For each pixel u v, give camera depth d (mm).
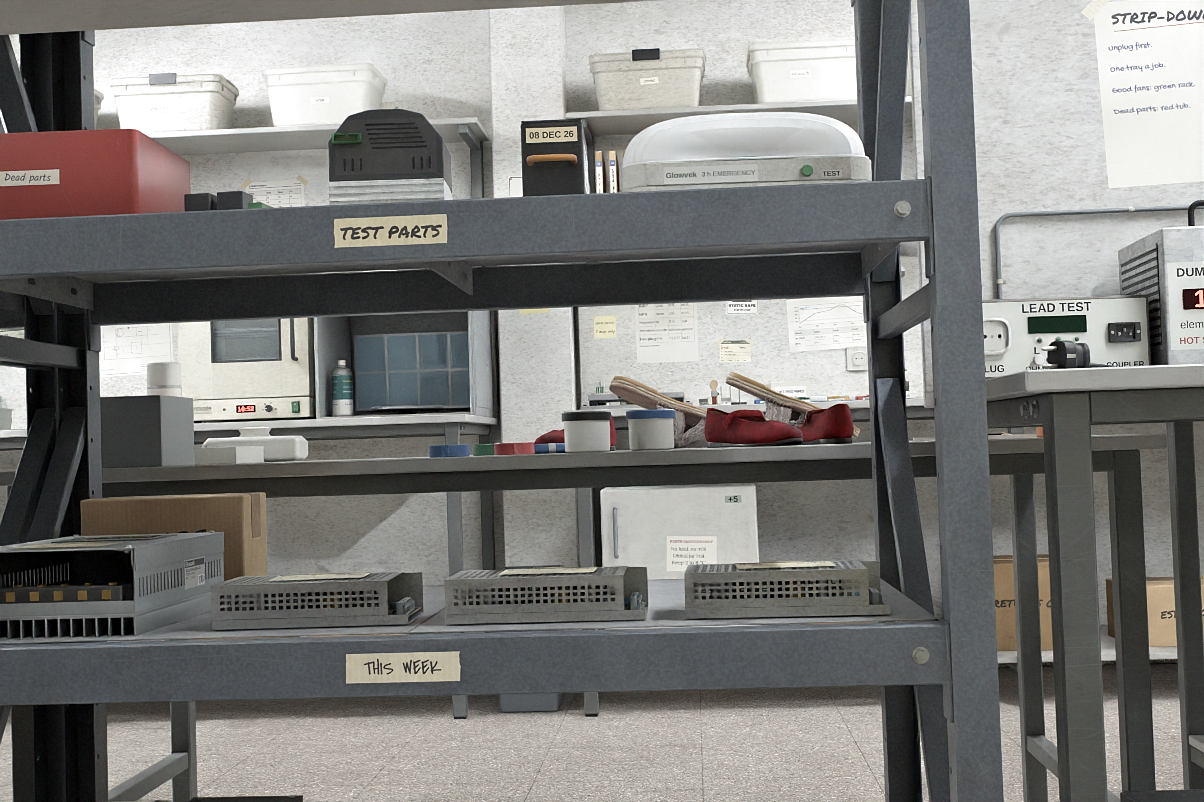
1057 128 2126
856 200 1506
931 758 1711
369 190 1604
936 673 1484
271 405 4697
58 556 1866
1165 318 1861
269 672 1528
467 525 5155
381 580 1614
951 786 1508
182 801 2992
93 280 2112
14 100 1952
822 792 3315
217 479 2303
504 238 1528
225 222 1548
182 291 2124
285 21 5261
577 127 1620
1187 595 2848
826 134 1579
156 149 1677
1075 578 1504
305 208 1543
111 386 5176
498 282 2094
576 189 1618
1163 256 1863
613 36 5182
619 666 1505
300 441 2869
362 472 2253
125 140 1609
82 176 1609
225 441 2861
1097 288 2114
